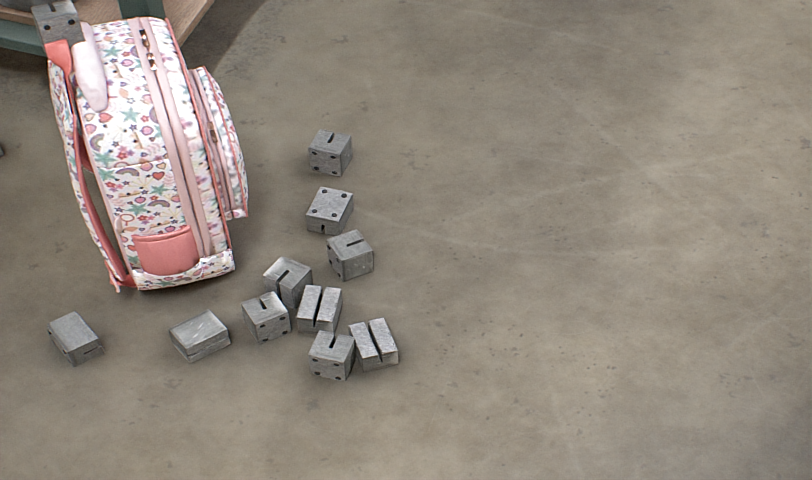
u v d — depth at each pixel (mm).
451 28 2341
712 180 2126
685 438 1843
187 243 1867
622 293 1994
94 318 1973
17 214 2094
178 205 1809
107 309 1983
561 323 1962
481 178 2132
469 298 1990
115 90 1710
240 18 2361
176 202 1803
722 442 1839
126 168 1729
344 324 1964
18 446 1843
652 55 2297
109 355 1934
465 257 2037
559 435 1848
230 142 1819
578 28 2338
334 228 2044
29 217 2090
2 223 2084
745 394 1885
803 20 2348
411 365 1920
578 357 1926
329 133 2112
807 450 1829
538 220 2079
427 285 2005
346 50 2309
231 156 1825
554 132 2190
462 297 1992
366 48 2312
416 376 1909
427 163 2152
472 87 2253
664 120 2205
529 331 1954
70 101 1761
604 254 2038
